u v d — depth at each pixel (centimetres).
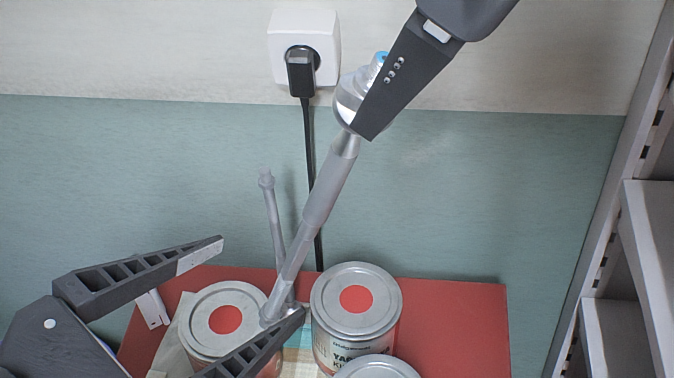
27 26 81.5
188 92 85.9
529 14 72.2
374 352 81.7
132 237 109.8
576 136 83.5
